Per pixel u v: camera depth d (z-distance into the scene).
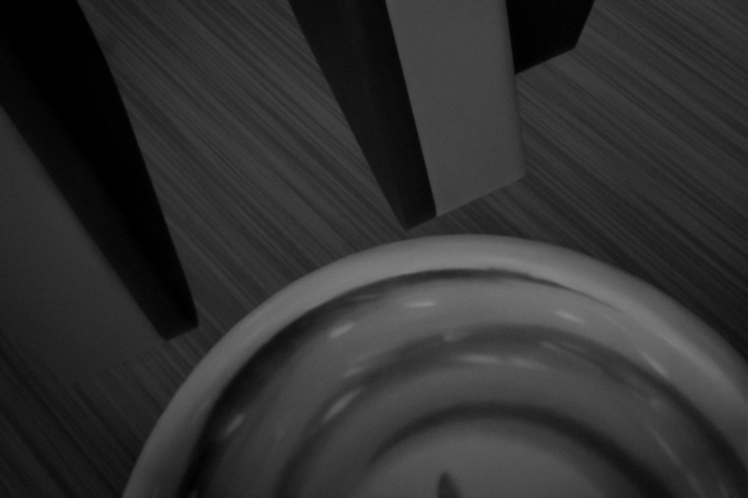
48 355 0.057
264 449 0.173
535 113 0.192
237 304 0.196
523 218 0.187
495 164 0.061
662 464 0.159
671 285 0.177
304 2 0.066
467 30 0.053
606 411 0.163
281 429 0.174
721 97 0.184
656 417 0.160
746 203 0.177
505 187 0.189
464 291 0.167
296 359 0.172
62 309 0.055
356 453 0.173
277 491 0.173
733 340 0.171
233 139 0.207
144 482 0.166
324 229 0.196
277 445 0.174
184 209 0.205
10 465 0.199
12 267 0.051
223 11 0.217
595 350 0.163
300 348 0.172
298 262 0.196
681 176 0.182
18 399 0.202
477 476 0.167
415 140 0.057
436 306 0.170
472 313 0.169
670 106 0.186
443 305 0.169
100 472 0.193
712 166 0.181
